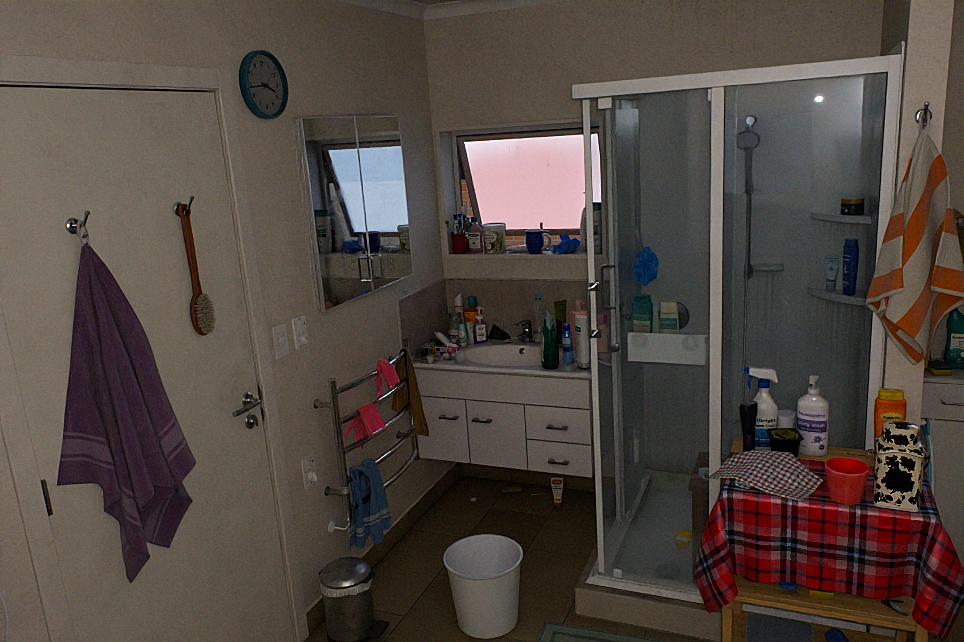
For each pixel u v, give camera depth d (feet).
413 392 11.194
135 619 7.151
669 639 9.094
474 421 11.416
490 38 11.575
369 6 10.435
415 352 11.846
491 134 12.423
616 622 9.447
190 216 7.598
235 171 8.091
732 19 10.251
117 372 6.502
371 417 9.919
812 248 10.557
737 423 11.571
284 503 9.051
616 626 9.387
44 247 6.172
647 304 8.753
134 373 6.894
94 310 6.519
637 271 10.787
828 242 10.461
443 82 12.038
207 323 7.626
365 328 10.650
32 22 6.011
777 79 7.432
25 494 6.043
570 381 10.749
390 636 9.492
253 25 8.337
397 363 11.089
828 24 9.845
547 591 10.177
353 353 10.389
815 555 6.804
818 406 7.496
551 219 12.996
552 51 11.267
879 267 7.253
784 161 10.420
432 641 9.345
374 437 10.976
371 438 10.075
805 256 10.617
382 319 11.069
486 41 11.610
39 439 6.191
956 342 9.720
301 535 9.449
